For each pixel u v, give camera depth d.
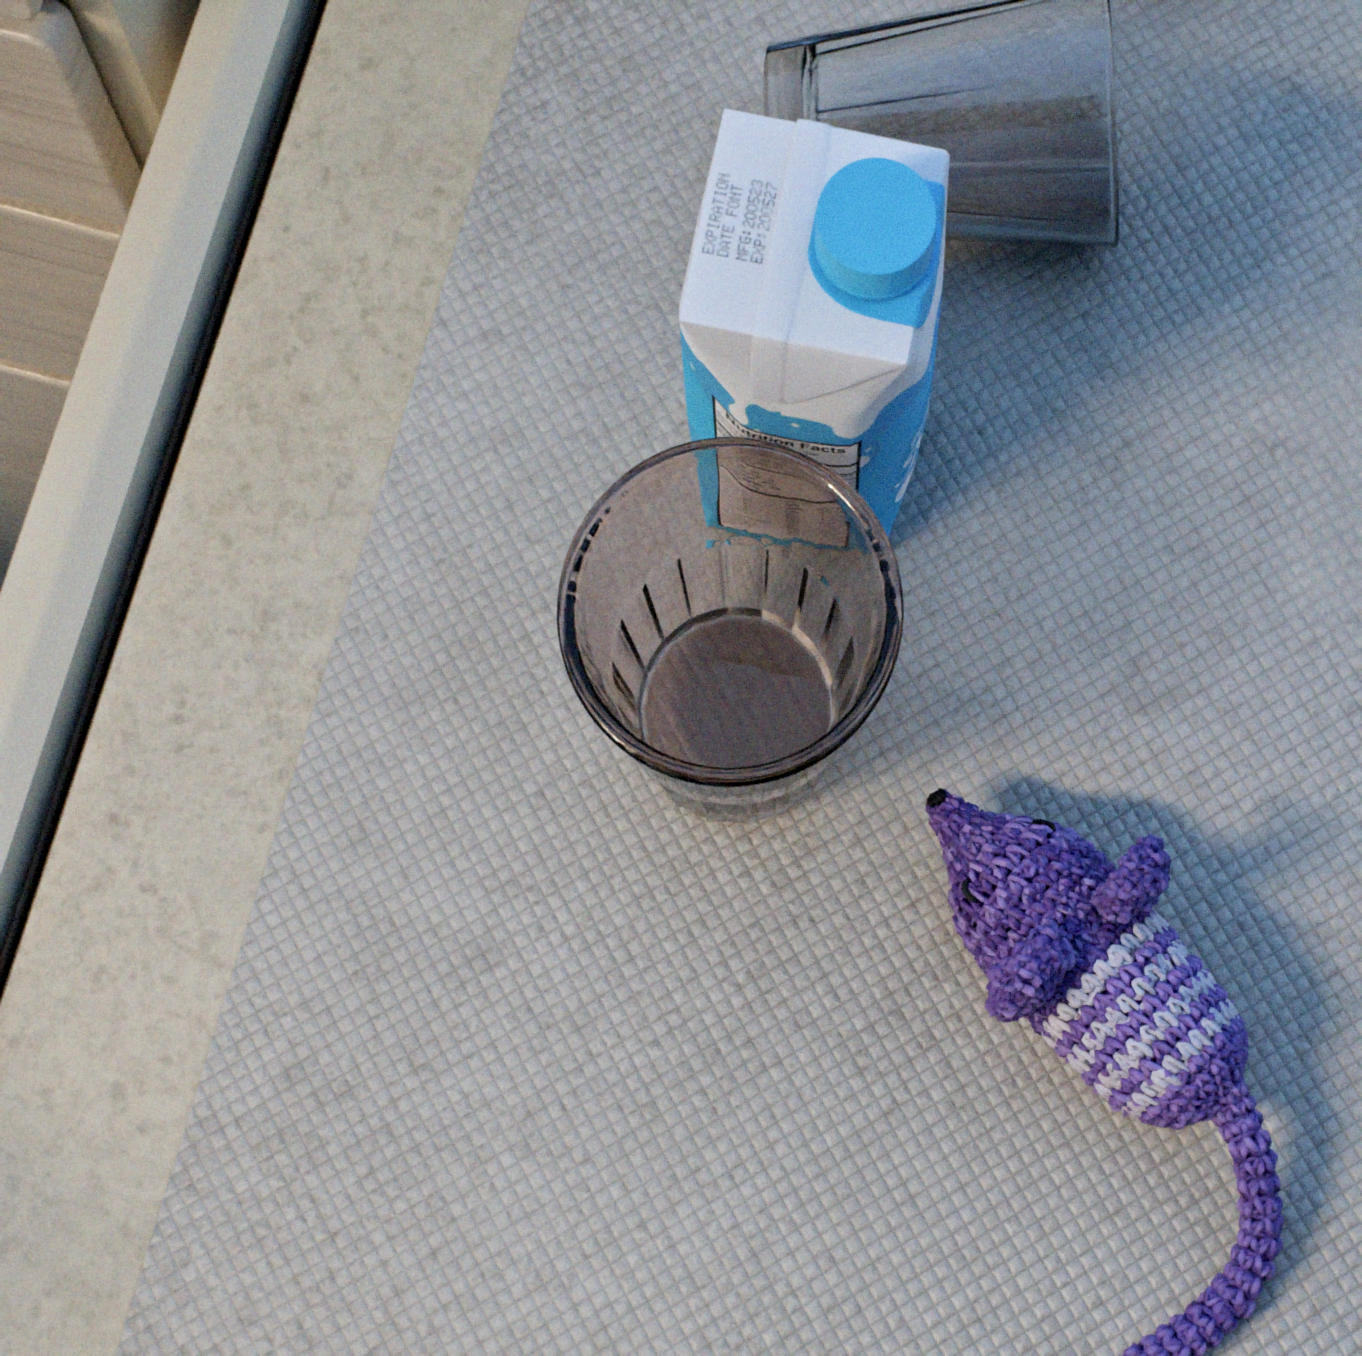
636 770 0.815
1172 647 0.823
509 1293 0.777
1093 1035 0.756
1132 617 0.825
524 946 0.802
